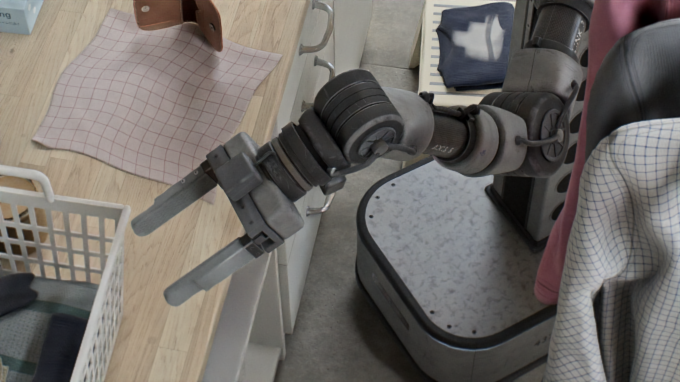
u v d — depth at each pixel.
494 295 2.533
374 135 1.307
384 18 3.401
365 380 2.695
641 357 1.196
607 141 1.034
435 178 2.730
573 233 1.111
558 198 2.522
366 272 2.696
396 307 2.600
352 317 2.801
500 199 2.671
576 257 1.120
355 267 2.788
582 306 1.160
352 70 1.338
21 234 1.762
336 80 1.330
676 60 1.073
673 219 1.056
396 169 3.072
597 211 1.075
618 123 1.146
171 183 1.993
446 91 2.929
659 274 1.116
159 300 1.853
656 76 1.096
